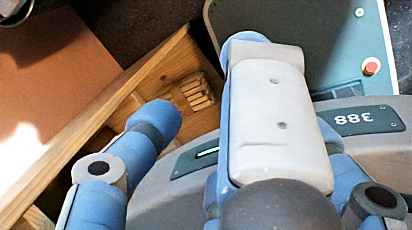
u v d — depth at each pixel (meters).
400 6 0.961
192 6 1.111
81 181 0.114
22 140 0.770
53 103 0.909
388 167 0.194
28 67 0.896
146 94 1.234
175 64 1.151
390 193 0.117
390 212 0.108
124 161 0.128
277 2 0.810
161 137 0.154
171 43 0.920
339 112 0.236
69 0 0.926
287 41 0.850
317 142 0.061
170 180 0.262
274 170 0.055
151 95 1.231
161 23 1.164
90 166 0.121
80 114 0.811
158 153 0.153
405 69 1.046
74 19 1.185
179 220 0.255
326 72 0.865
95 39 1.233
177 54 1.131
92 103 0.860
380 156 0.192
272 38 0.855
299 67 0.087
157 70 1.177
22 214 0.352
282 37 0.848
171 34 1.175
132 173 0.129
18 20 0.783
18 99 0.817
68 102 0.959
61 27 1.102
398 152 0.188
